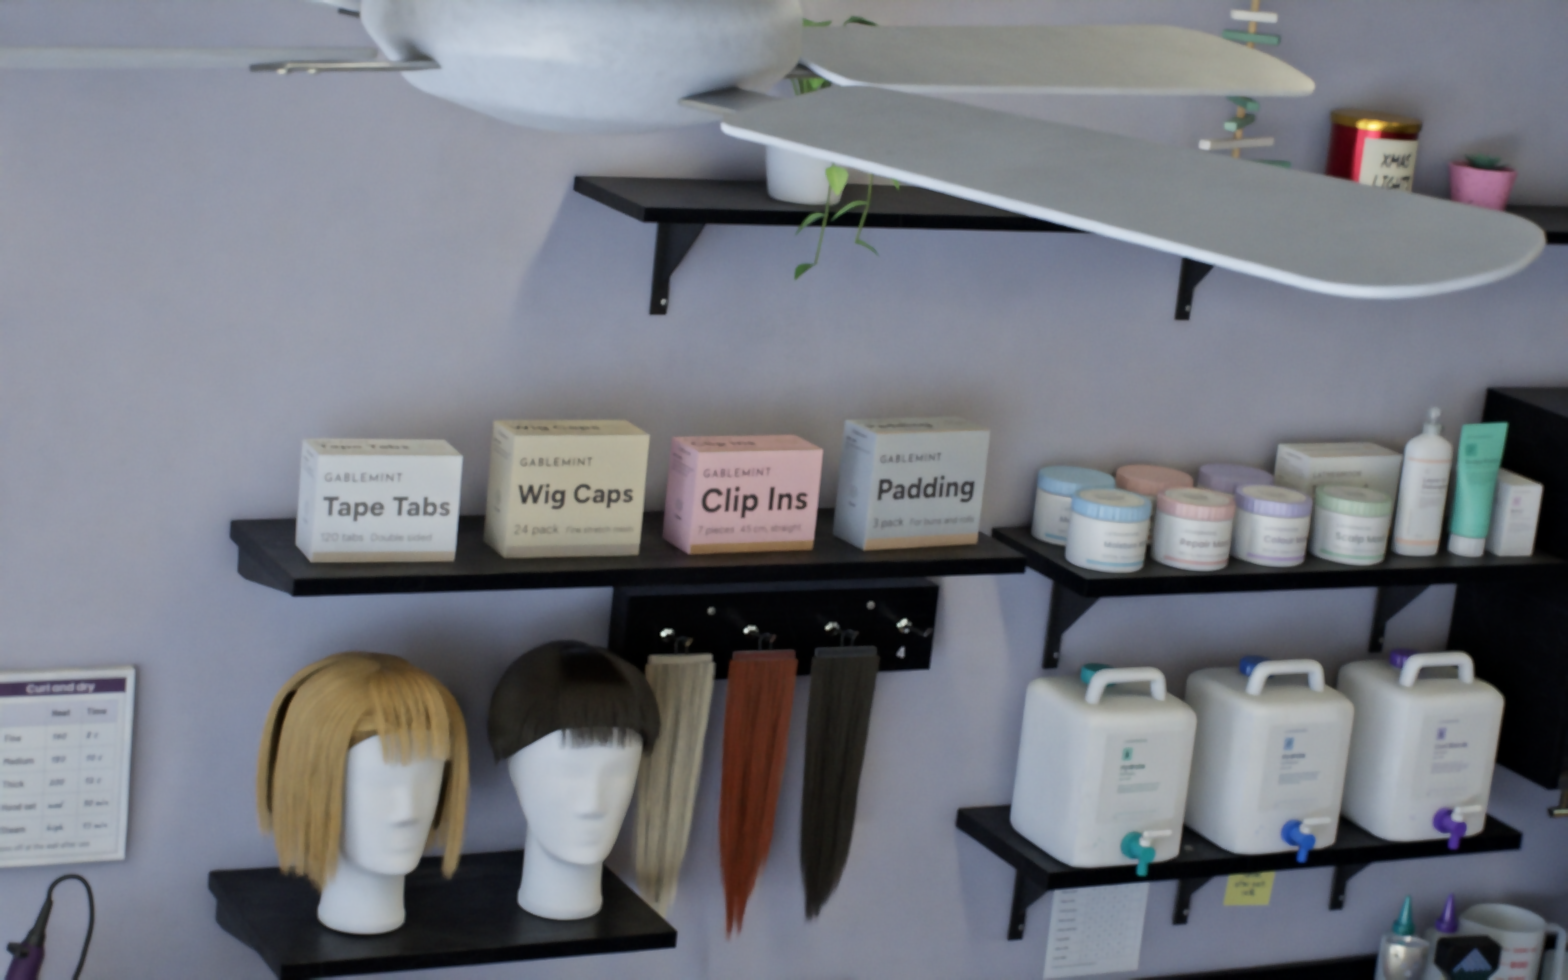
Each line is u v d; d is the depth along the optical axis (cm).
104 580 351.8
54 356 342.9
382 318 358.5
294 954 344.9
